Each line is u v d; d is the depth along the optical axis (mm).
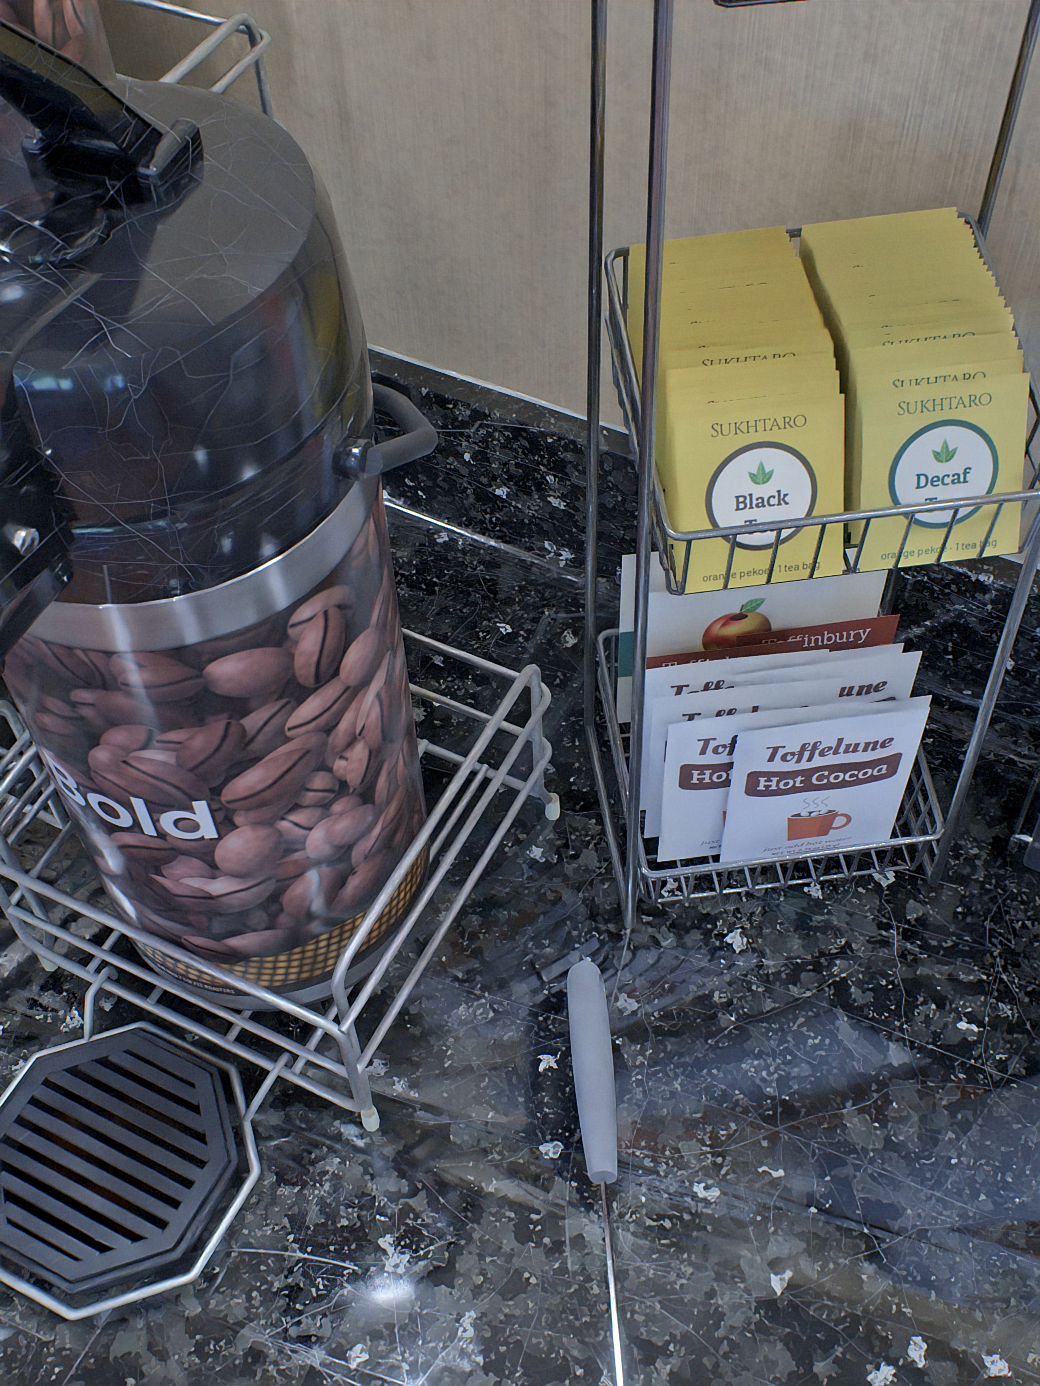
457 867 812
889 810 770
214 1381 663
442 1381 661
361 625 557
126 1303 669
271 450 460
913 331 571
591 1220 700
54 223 437
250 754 557
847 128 664
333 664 552
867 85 646
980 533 592
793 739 706
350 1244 697
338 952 689
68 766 577
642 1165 715
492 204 788
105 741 546
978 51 613
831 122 666
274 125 481
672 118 701
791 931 785
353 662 563
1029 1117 724
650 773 756
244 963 674
